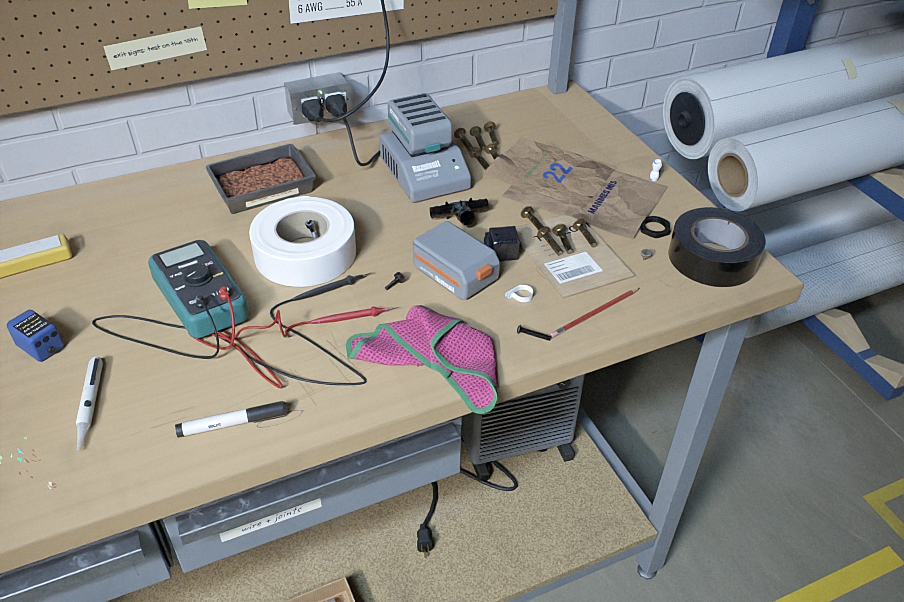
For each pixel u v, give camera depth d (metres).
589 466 1.864
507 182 1.447
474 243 1.238
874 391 2.312
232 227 1.344
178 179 1.440
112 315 1.185
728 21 1.814
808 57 1.769
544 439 1.824
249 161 1.442
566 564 1.686
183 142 1.460
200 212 1.372
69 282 1.240
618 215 1.384
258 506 1.072
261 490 1.090
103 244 1.307
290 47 1.406
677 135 1.781
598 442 1.939
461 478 1.835
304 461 1.032
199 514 1.062
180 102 1.412
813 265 1.913
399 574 1.663
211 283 1.173
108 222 1.348
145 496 0.968
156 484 0.981
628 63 1.770
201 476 0.990
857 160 1.637
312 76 1.483
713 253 1.239
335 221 1.271
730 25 1.823
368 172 1.466
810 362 2.390
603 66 1.747
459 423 1.189
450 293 1.237
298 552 1.695
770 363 2.384
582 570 1.707
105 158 1.419
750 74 1.712
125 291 1.227
